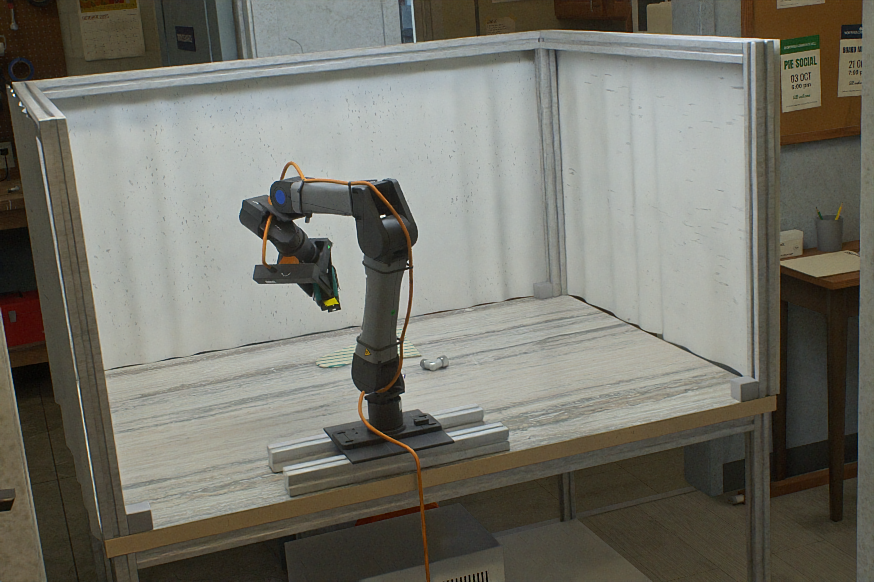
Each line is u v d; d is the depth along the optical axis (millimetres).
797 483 3986
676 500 3998
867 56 1345
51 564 3891
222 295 2972
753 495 2473
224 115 2893
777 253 2357
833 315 3601
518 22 5896
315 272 2286
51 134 1857
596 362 2695
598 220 3048
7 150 5691
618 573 3079
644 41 2601
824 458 4140
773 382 2412
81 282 1910
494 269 3212
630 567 3104
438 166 3100
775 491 3962
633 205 2865
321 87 2958
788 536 3699
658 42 2549
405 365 2775
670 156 2675
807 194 3897
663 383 2532
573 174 3139
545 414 2411
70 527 4150
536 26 5932
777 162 2314
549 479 4234
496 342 2891
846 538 3659
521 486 4196
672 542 3718
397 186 2130
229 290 2977
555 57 3111
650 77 2709
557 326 2979
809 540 3664
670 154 2674
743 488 4047
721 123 2480
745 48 2268
